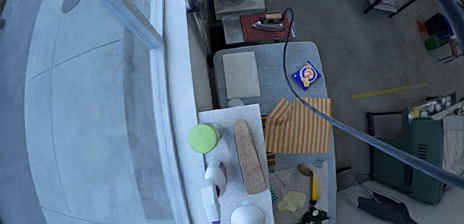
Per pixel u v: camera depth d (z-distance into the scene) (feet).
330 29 6.770
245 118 1.947
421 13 6.977
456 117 2.000
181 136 1.896
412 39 6.807
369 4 6.902
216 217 1.088
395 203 3.454
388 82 6.626
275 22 3.607
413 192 3.411
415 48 6.771
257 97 3.610
